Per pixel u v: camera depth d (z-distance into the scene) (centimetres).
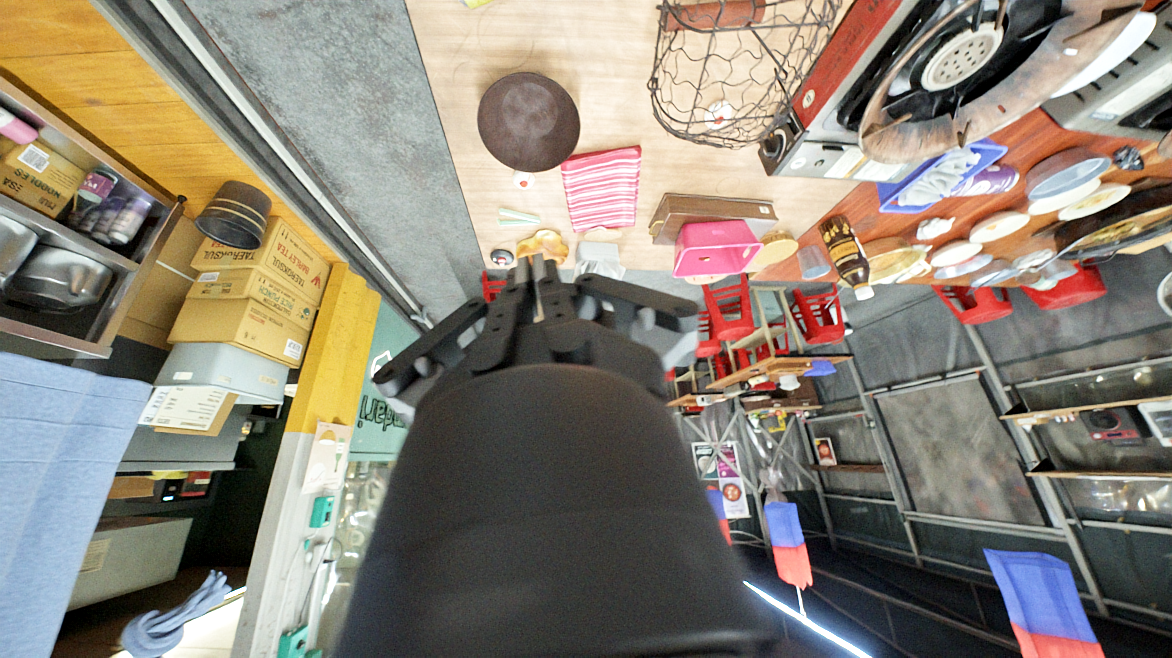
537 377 6.0
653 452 5.2
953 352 275.2
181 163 110.2
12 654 60.3
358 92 115.1
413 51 103.8
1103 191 67.2
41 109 81.3
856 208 80.1
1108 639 176.0
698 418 478.8
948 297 254.7
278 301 141.5
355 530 363.7
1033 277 107.1
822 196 73.7
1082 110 45.7
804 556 226.4
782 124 52.5
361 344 191.1
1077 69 34.1
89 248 94.6
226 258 127.9
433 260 219.4
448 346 12.8
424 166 147.8
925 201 65.2
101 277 101.6
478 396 5.8
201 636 198.3
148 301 123.3
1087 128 47.8
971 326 256.1
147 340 124.6
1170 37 37.0
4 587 61.6
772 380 286.9
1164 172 65.8
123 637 81.8
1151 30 36.6
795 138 50.8
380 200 166.2
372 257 201.6
